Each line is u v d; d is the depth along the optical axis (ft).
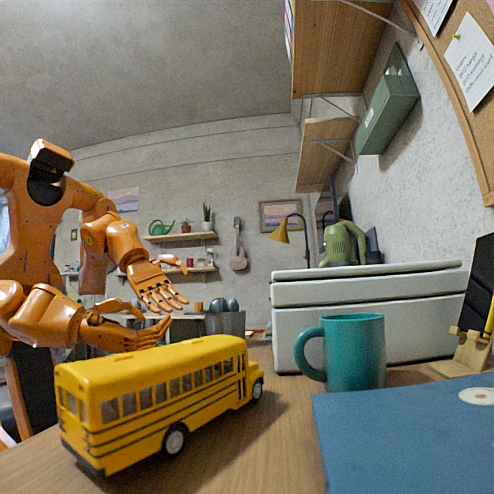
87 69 5.743
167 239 8.193
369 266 1.250
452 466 0.323
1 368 5.945
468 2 0.803
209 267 7.517
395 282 1.209
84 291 2.573
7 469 0.378
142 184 9.043
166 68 6.198
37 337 1.158
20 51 4.523
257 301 7.819
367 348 0.859
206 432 0.689
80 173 9.585
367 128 2.184
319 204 4.726
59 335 1.199
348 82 2.599
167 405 0.559
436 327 1.143
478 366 0.828
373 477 0.357
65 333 1.207
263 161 8.548
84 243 2.005
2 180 1.807
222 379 0.747
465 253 1.370
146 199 8.913
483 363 0.811
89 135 8.717
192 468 0.511
